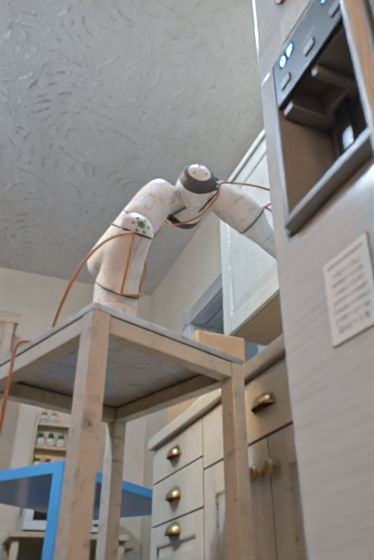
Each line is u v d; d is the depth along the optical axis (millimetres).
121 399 1473
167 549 1749
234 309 2358
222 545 1408
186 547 1610
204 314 3611
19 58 2810
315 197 863
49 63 2832
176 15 2607
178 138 3257
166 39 2711
